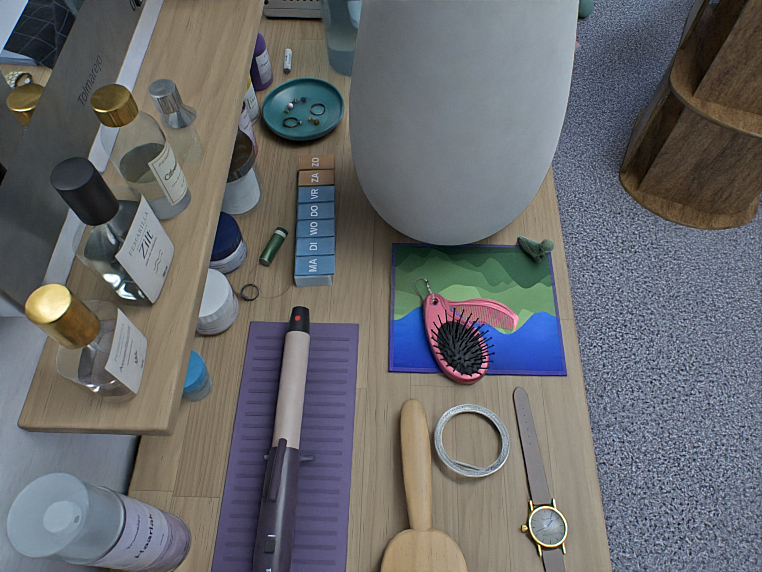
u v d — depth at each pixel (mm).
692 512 1216
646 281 1492
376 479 540
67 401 409
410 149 497
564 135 1746
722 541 1187
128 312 443
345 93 794
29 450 420
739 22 1151
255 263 661
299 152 742
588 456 546
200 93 560
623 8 2035
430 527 496
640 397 1340
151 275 428
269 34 859
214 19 615
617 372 1372
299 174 694
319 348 603
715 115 1294
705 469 1258
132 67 569
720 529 1198
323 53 835
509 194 542
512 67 429
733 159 1411
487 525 518
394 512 525
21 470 412
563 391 578
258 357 600
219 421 571
